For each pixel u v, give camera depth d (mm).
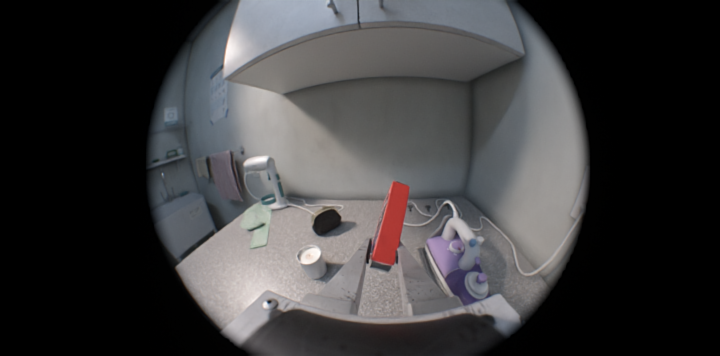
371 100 493
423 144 522
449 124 486
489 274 176
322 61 305
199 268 138
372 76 456
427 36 198
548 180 146
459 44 199
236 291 142
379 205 549
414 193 584
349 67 367
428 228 382
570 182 83
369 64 354
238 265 212
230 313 87
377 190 596
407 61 329
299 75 366
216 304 85
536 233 158
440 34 182
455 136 497
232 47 183
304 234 381
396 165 557
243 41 180
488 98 344
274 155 599
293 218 463
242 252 259
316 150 571
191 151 707
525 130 213
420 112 487
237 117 560
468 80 400
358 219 463
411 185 575
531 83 154
